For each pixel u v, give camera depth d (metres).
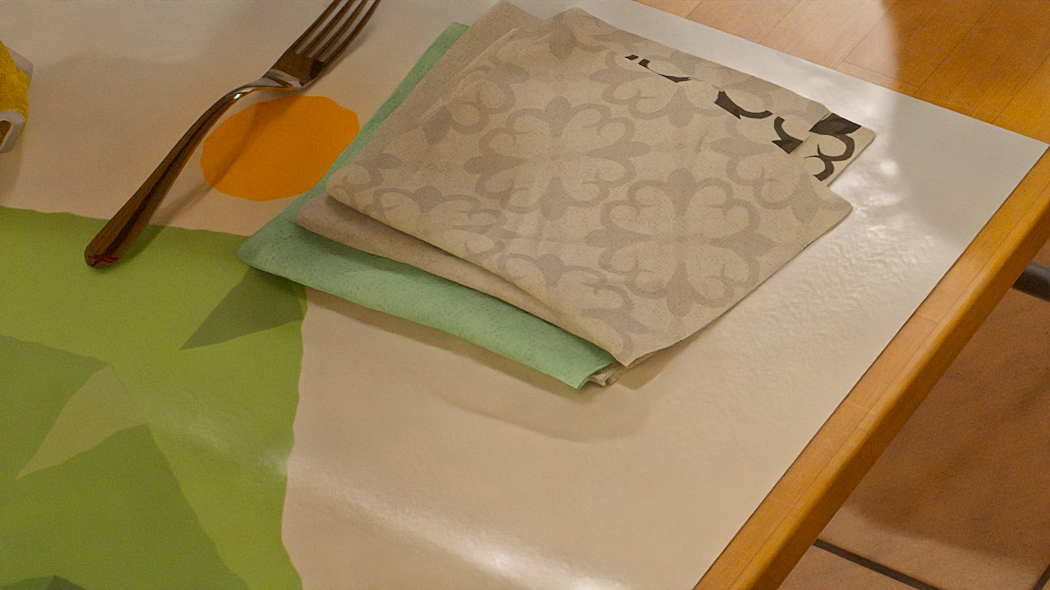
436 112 1.134
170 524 1.005
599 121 1.137
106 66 1.203
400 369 1.059
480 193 1.106
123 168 1.153
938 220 1.108
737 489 1.006
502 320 1.052
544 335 1.050
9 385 1.055
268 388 1.055
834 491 1.014
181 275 1.103
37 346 1.073
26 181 1.150
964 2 1.212
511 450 1.025
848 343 1.059
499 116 1.140
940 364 1.066
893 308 1.072
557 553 0.986
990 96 1.165
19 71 1.198
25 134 1.171
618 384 1.048
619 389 1.046
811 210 1.112
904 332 1.063
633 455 1.021
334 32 1.215
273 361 1.065
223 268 1.105
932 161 1.134
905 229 1.105
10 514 1.012
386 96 1.181
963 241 1.098
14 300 1.096
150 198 1.125
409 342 1.070
